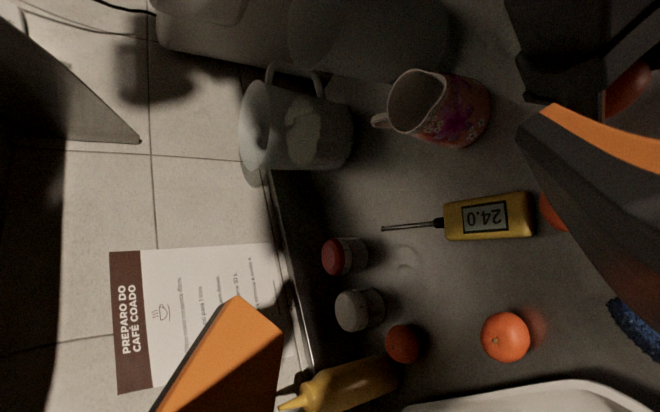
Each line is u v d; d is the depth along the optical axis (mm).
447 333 446
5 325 413
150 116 638
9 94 448
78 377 419
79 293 458
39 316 427
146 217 554
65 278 458
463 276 426
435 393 461
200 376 75
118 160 571
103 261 493
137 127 615
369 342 578
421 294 482
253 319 96
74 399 409
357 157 599
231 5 630
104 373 433
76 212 502
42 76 431
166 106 665
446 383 446
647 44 191
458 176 430
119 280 488
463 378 425
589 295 307
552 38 192
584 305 311
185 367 75
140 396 441
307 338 573
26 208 471
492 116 391
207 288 547
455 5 426
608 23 176
